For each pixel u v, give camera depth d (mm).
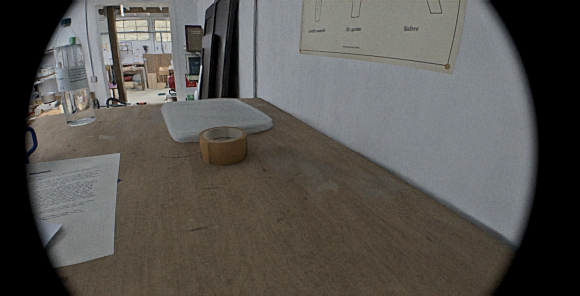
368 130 507
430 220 309
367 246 265
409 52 384
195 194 343
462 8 285
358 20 478
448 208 336
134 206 306
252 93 1210
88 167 390
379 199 354
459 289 206
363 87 501
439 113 355
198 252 245
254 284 214
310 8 628
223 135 494
